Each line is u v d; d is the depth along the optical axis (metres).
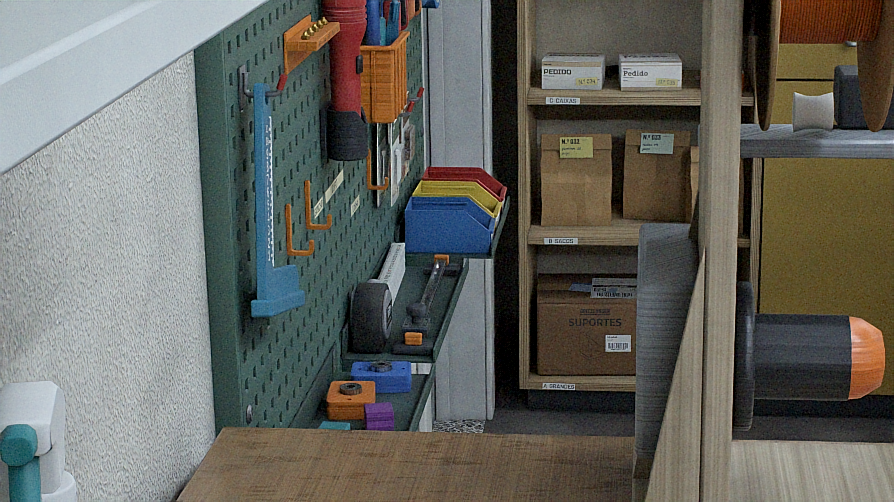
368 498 1.202
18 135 0.347
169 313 1.277
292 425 1.601
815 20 0.985
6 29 0.393
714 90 0.965
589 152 3.766
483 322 3.742
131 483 1.187
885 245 3.643
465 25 3.572
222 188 1.359
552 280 3.945
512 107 3.995
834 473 1.183
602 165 3.772
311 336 1.706
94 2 0.434
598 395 3.844
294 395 1.627
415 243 2.257
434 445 1.291
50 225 1.019
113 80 0.409
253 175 1.443
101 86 0.400
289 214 1.571
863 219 3.633
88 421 1.094
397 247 2.159
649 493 1.035
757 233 3.664
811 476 1.179
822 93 3.572
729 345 1.005
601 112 3.963
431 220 2.247
